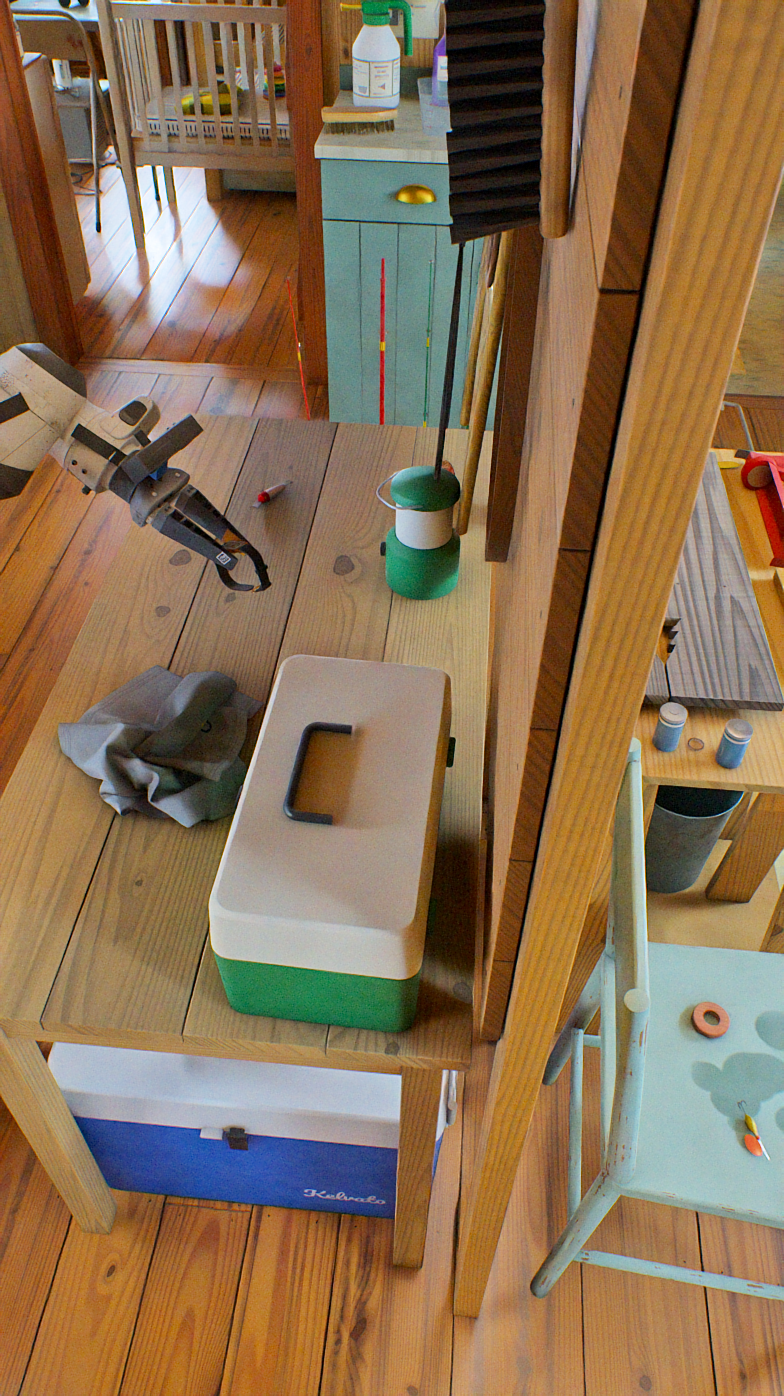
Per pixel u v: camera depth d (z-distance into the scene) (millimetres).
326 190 2584
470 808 1222
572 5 540
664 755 1332
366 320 2816
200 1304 1508
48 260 3282
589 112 559
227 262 4213
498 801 946
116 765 1209
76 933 1093
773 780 1304
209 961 1071
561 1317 1502
